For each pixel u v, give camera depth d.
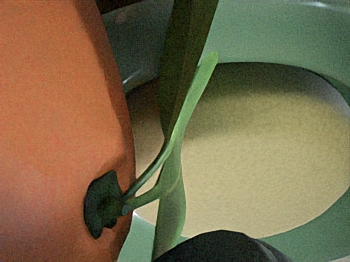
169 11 0.163
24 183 0.105
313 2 0.160
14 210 0.105
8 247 0.106
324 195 0.207
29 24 0.111
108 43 0.134
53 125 0.109
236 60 0.180
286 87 0.187
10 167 0.104
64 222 0.110
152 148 0.195
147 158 0.197
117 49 0.174
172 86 0.136
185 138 0.190
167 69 0.142
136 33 0.169
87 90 0.115
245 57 0.179
